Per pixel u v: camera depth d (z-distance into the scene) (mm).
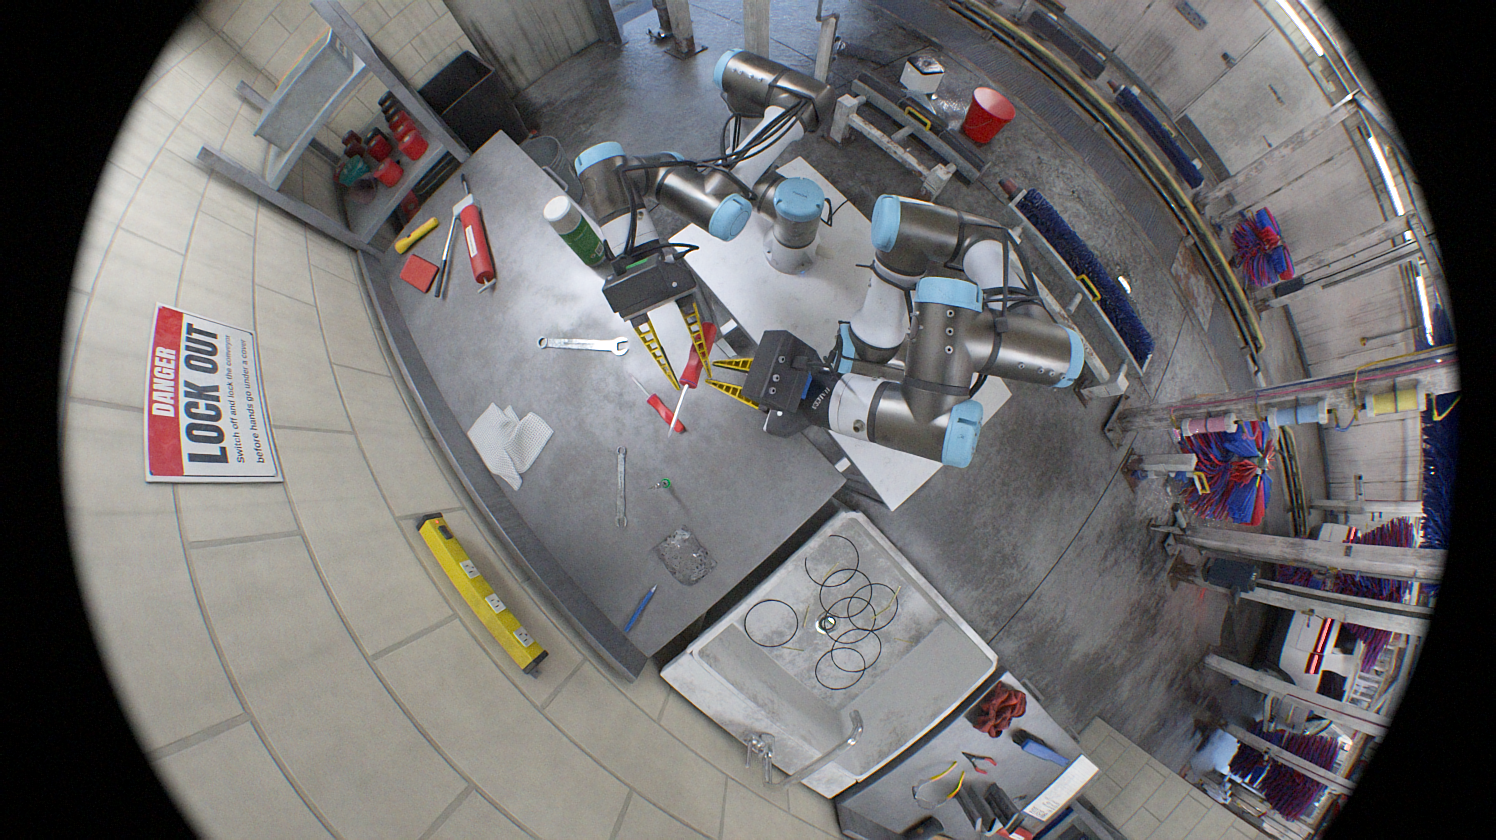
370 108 1007
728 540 803
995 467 1704
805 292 824
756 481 813
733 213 437
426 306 854
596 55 1951
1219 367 1750
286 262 448
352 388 554
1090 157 1884
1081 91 1964
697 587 795
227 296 246
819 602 1128
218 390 204
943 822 718
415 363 791
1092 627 1617
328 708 176
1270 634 1484
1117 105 1966
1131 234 1829
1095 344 1757
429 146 801
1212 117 1454
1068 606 1634
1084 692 1575
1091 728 1496
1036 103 1928
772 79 413
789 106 417
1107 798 960
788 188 629
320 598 263
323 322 536
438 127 734
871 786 741
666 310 845
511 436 765
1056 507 1684
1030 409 1727
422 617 411
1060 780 713
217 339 214
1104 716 1546
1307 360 1678
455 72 1250
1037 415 1724
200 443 151
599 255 828
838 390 378
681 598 793
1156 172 1904
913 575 814
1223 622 1560
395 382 718
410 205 1134
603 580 795
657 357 518
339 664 231
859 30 1964
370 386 617
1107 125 1797
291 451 331
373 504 459
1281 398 604
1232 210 1552
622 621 787
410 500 555
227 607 117
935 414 319
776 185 640
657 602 792
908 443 340
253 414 271
